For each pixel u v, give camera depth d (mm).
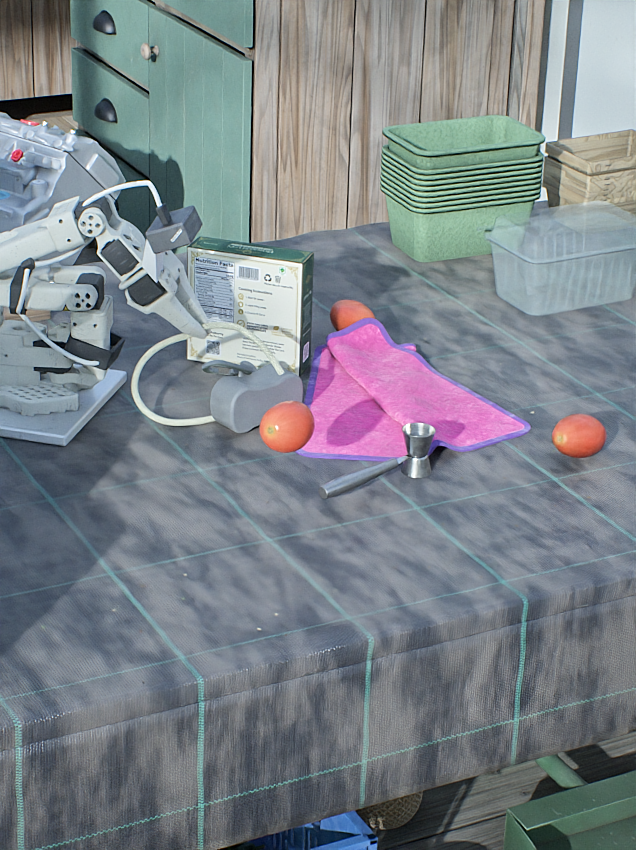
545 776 2423
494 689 1757
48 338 2036
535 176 2480
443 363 2199
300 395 2048
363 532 1839
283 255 2116
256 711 1643
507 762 1800
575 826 2315
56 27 5472
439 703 1733
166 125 4124
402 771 1745
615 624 1794
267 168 3850
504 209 2488
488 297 2383
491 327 2298
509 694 1768
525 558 1803
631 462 1989
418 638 1694
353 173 3937
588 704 1819
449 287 2408
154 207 4257
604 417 2083
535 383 2158
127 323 2276
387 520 1862
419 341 2255
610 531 1855
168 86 4077
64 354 2011
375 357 2192
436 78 3939
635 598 1792
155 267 1951
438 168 2422
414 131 2507
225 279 2132
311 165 3886
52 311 2301
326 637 1662
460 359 2210
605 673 1813
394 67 3885
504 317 2327
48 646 1643
